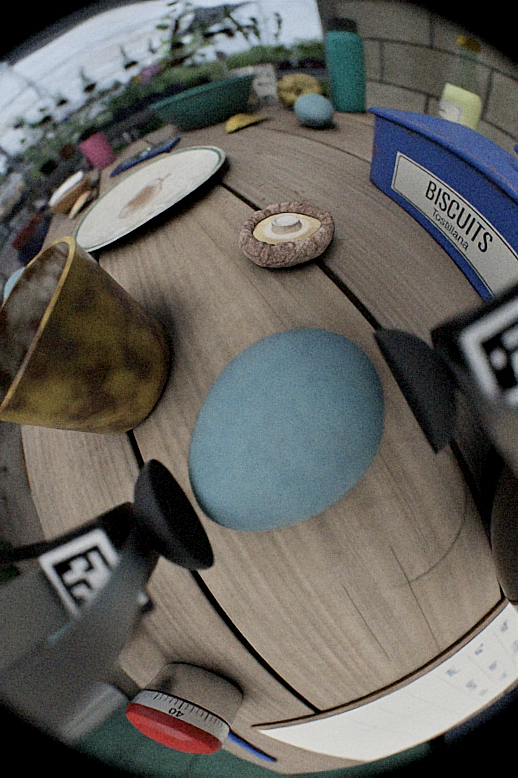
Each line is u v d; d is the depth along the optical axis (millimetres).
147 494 51
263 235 121
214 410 62
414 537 80
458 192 72
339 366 56
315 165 164
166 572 98
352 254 126
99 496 118
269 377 56
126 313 90
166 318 141
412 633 58
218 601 89
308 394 52
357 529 88
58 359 59
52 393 62
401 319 109
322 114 166
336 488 54
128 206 203
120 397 94
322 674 60
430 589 67
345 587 80
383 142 96
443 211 93
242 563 94
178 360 130
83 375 71
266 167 176
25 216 5175
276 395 53
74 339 63
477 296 101
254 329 125
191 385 124
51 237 279
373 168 127
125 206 205
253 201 159
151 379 110
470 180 58
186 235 163
